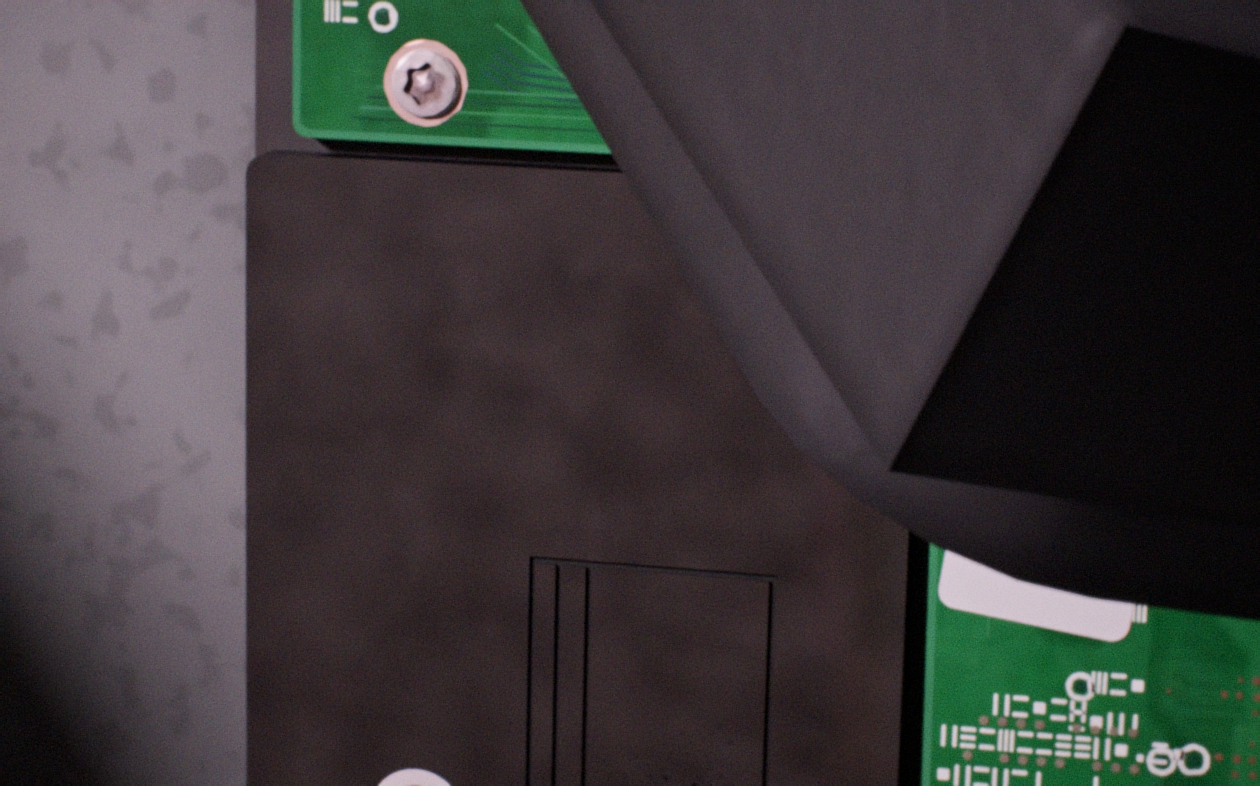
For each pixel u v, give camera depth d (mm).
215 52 179
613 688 170
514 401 168
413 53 166
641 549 169
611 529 169
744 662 169
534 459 169
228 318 182
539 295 167
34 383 185
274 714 175
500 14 165
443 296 168
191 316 182
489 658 171
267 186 169
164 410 184
